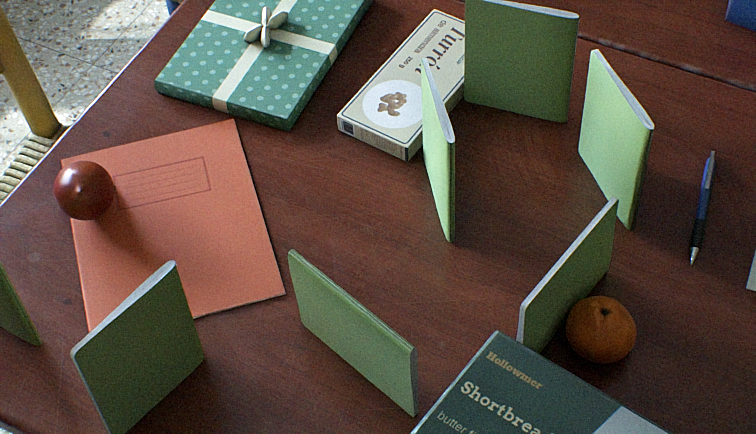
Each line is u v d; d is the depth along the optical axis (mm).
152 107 1218
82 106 2288
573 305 1019
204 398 1000
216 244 1100
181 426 985
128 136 1194
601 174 1112
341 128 1181
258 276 1074
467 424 905
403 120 1161
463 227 1102
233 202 1131
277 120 1179
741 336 1015
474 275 1068
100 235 1111
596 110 1077
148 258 1092
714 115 1176
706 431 960
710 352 1007
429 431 903
